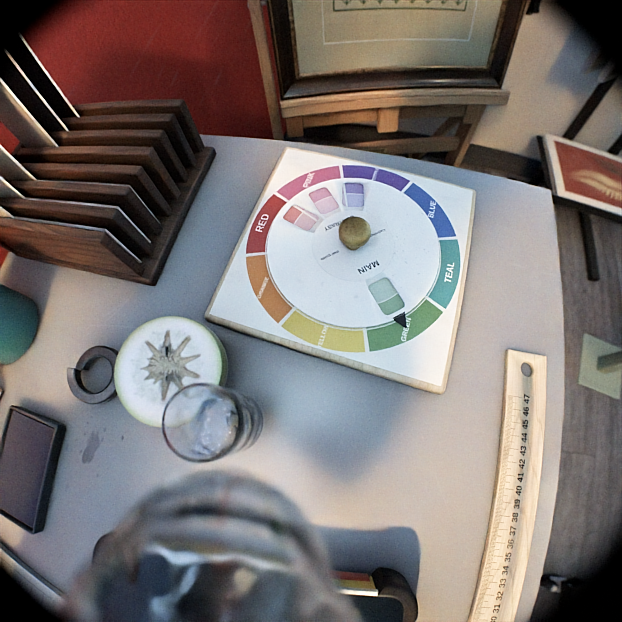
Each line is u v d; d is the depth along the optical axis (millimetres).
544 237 273
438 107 681
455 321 237
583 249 1122
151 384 205
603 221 1163
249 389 244
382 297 248
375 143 844
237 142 338
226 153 333
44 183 243
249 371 249
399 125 1225
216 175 323
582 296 1055
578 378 951
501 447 211
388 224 268
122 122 265
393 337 236
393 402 233
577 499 820
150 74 472
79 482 224
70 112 276
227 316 251
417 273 250
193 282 280
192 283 280
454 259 255
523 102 955
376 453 221
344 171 294
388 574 176
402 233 264
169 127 263
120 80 415
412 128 1221
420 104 587
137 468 227
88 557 202
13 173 249
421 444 221
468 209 271
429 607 180
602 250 1115
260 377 247
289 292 252
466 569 187
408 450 220
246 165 324
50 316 279
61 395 251
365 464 219
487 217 283
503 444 211
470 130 776
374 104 584
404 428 226
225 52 675
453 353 242
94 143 268
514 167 1232
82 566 200
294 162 302
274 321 247
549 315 246
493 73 563
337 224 271
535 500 194
